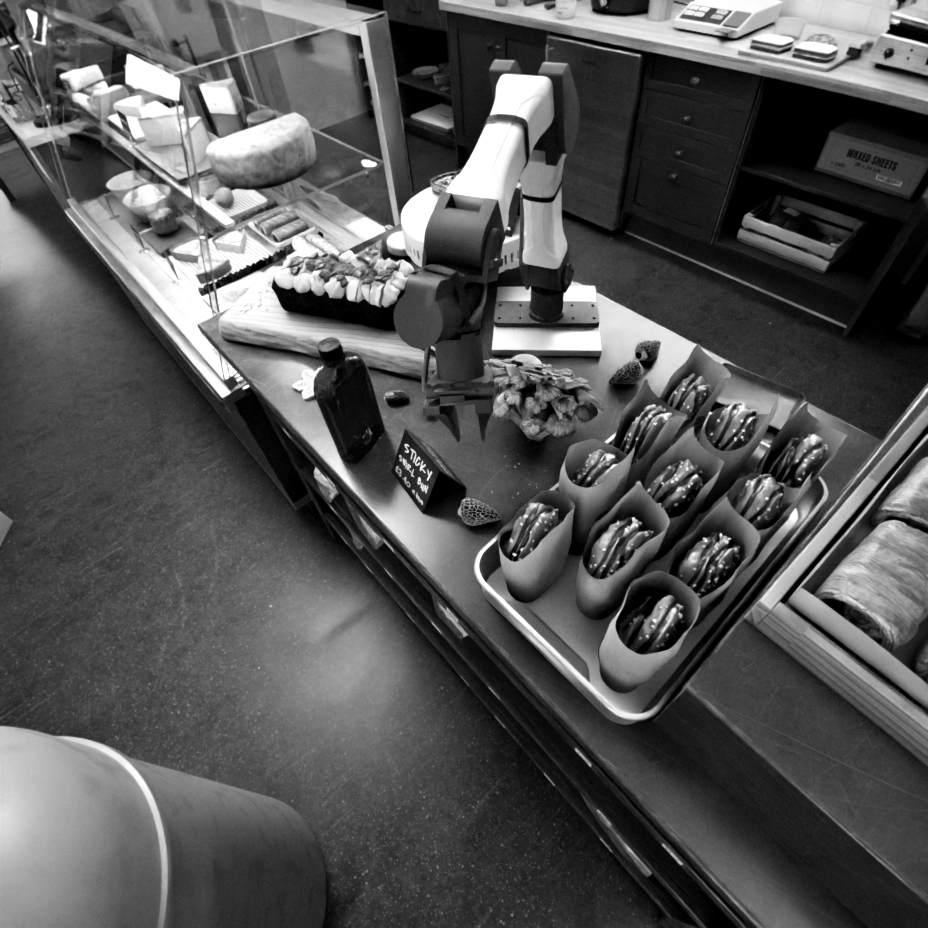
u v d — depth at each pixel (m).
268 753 1.410
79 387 2.406
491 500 0.785
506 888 1.201
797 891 0.487
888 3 1.942
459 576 0.712
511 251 1.018
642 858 0.882
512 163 0.577
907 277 2.436
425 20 3.192
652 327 1.004
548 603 0.677
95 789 0.623
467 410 0.902
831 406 2.029
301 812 1.321
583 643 0.643
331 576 1.725
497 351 0.974
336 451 0.865
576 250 2.824
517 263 1.047
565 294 1.060
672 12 2.390
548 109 0.609
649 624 0.491
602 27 2.307
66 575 1.794
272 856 0.990
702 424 0.728
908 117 2.100
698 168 2.336
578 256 2.787
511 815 1.288
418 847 1.260
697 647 0.621
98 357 2.535
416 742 1.403
